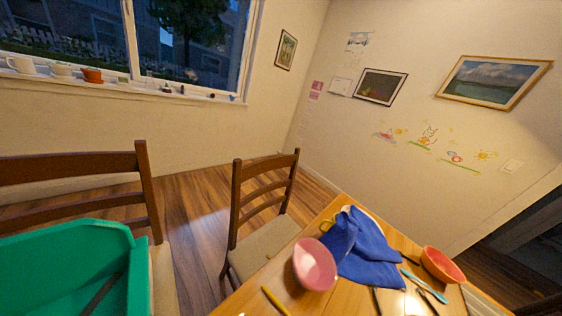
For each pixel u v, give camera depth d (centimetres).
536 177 88.2
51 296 29.5
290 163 72.9
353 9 159.0
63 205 34.1
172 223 102.5
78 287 32.5
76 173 34.3
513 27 88.3
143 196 44.5
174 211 111.3
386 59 143.1
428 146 127.4
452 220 120.0
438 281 43.8
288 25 155.7
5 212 76.8
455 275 44.1
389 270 41.9
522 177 92.3
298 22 162.3
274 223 78.3
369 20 149.2
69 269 30.3
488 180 103.5
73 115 83.7
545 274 162.0
